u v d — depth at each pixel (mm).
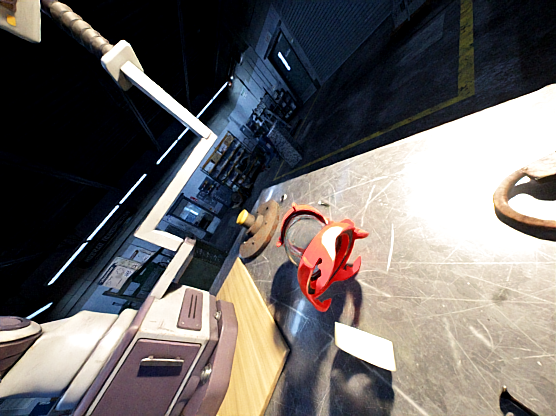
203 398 242
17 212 2877
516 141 149
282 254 365
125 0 2459
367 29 3408
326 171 403
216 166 6777
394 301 159
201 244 2848
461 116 950
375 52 2666
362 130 1731
